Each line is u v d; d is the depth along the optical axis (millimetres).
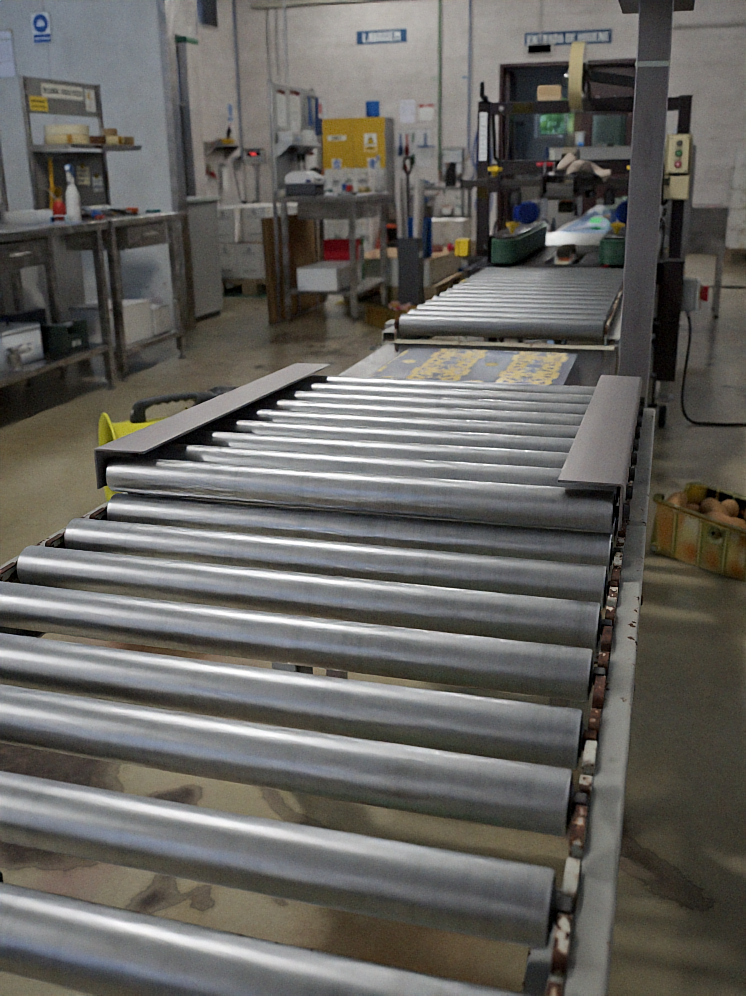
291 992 438
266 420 1335
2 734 678
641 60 1526
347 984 437
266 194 14099
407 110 13175
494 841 1662
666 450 3891
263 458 1113
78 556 934
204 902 1534
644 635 2376
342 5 12984
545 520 960
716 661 2245
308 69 13374
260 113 13752
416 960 1413
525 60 12567
